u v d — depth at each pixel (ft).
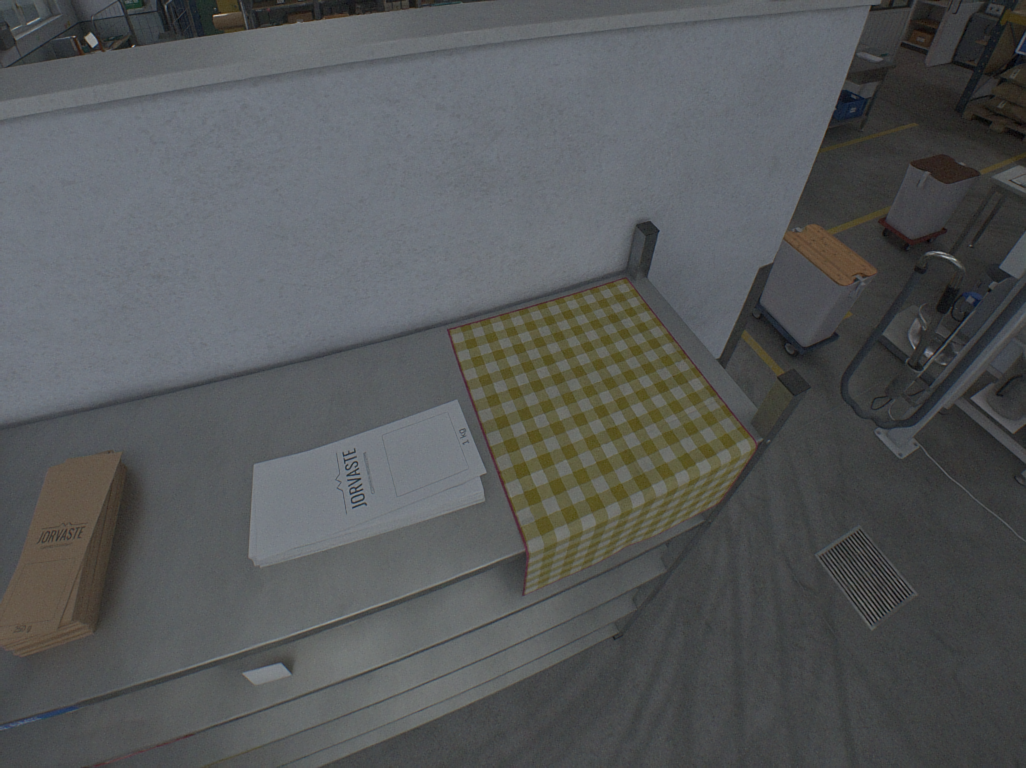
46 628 1.561
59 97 1.773
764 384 8.287
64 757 2.004
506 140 2.677
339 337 3.021
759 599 5.507
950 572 5.494
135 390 2.695
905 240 10.811
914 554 5.733
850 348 8.800
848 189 13.521
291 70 2.057
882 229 11.870
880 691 4.586
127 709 2.195
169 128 2.030
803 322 8.255
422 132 2.476
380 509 2.064
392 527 2.090
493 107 2.542
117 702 2.216
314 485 2.153
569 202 3.085
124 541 2.011
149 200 2.156
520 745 4.461
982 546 5.697
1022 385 5.790
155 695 2.258
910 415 6.774
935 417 7.408
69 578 1.713
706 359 2.894
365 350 3.038
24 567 1.731
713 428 2.496
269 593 1.870
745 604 5.475
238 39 2.273
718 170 3.454
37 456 2.334
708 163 3.373
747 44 2.929
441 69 2.337
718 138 3.276
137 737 2.101
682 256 3.857
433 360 2.970
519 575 2.835
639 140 3.021
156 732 2.125
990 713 4.282
